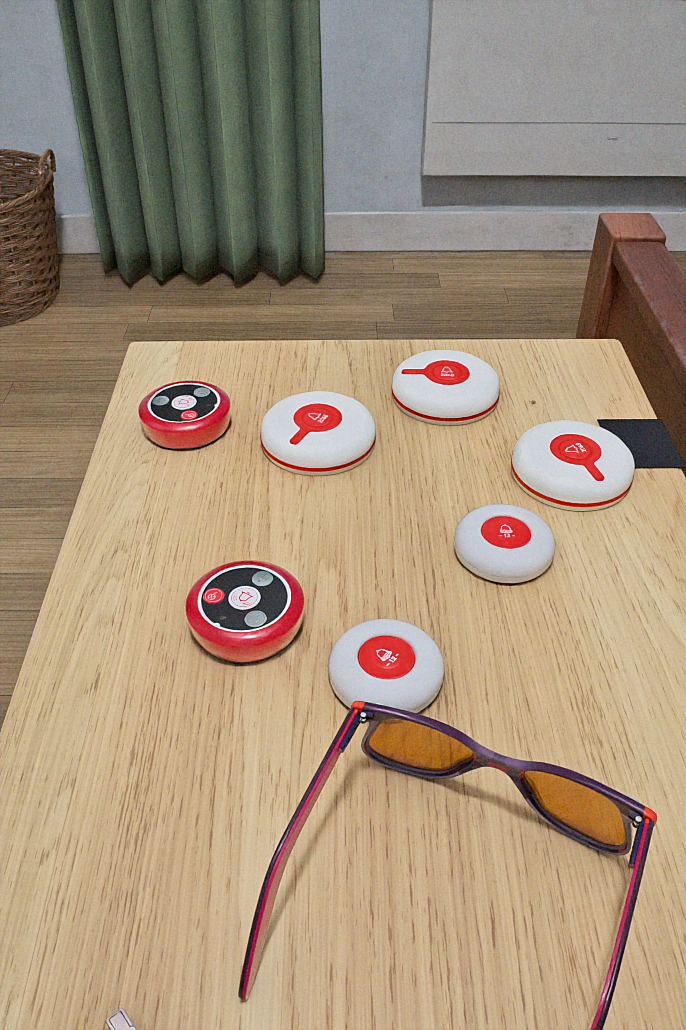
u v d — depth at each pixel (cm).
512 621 52.1
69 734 46.2
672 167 178.1
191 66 158.6
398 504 60.1
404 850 41.3
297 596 50.7
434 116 171.2
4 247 162.3
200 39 157.6
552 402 69.4
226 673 49.3
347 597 53.6
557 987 36.6
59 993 36.5
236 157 167.0
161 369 73.2
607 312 99.1
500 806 43.0
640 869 35.1
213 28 150.0
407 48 171.3
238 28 155.3
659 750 45.4
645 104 169.7
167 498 60.7
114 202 170.9
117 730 46.4
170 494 61.0
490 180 188.7
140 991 36.6
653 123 172.0
